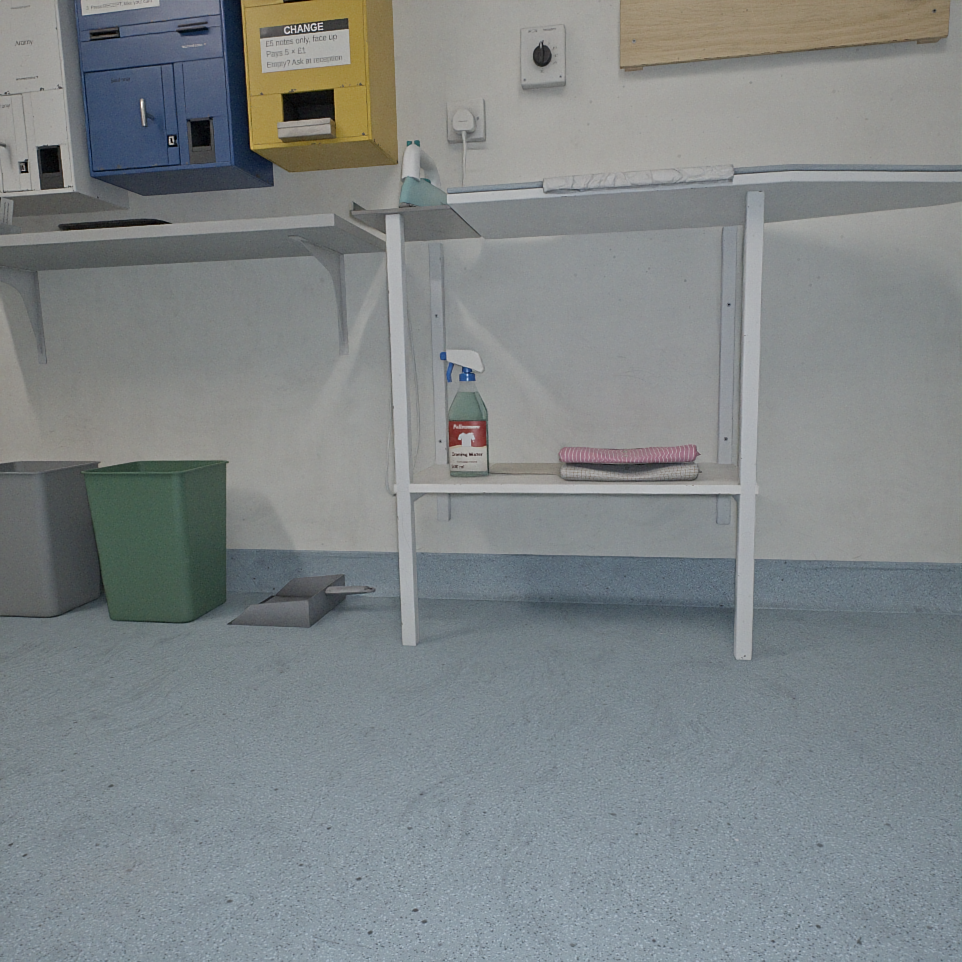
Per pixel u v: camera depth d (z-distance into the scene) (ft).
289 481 6.533
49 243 5.401
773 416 5.747
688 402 5.844
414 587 5.189
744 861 2.866
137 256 6.033
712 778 3.452
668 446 5.919
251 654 5.150
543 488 4.911
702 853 2.919
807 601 5.877
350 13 5.241
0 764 3.734
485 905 2.662
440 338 5.998
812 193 4.542
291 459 6.500
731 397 5.669
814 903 2.633
